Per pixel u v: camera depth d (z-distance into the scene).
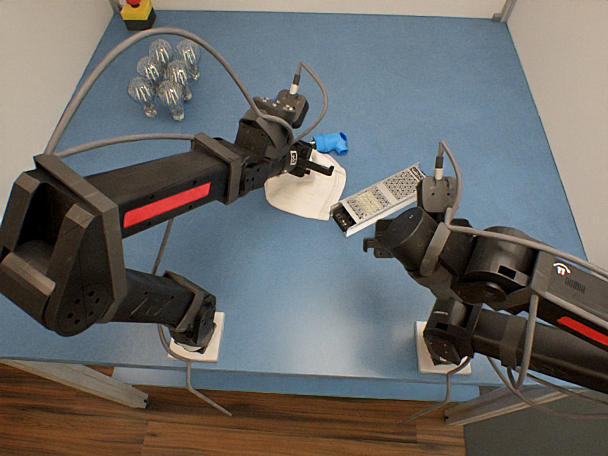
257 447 1.353
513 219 0.813
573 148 0.822
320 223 0.810
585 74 0.789
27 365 0.805
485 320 0.541
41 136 0.901
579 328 0.397
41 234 0.351
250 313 0.717
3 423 1.390
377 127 0.942
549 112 0.915
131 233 0.374
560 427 1.370
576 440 1.349
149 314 0.469
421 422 1.388
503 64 1.056
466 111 0.968
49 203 0.330
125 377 1.244
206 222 0.813
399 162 0.889
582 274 0.396
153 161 0.420
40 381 1.462
